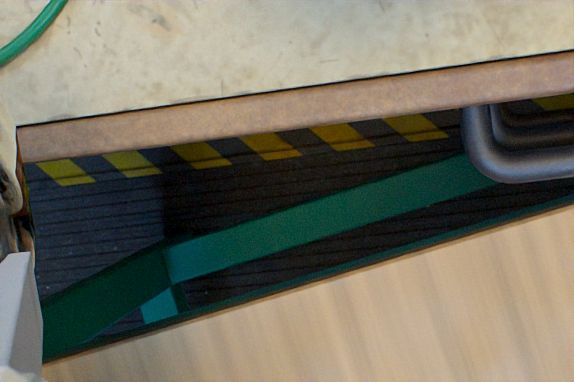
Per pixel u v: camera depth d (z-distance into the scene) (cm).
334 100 35.2
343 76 35.1
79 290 94.4
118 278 102.7
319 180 124.8
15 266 15.5
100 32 36.3
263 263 126.9
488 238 49.8
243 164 126.1
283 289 52.7
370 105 35.0
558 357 49.8
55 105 36.8
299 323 51.8
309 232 111.4
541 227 49.4
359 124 123.7
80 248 130.5
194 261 113.8
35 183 130.8
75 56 36.5
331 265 125.5
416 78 34.7
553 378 50.0
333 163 124.5
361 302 51.1
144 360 53.3
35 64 36.8
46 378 54.2
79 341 91.5
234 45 35.6
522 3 33.9
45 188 130.6
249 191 126.3
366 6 34.7
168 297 114.7
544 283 49.6
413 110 34.8
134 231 129.3
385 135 123.3
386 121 123.2
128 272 105.3
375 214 110.1
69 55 36.5
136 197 128.9
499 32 34.1
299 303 51.7
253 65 35.5
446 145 122.1
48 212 130.8
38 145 37.0
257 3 35.3
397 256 51.1
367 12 34.7
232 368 52.5
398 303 50.9
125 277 104.2
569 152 41.7
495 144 42.4
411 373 51.1
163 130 36.2
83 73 36.5
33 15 36.6
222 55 35.7
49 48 36.6
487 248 49.9
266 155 125.6
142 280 107.9
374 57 34.8
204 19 35.6
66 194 130.3
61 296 92.7
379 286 50.9
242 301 53.2
